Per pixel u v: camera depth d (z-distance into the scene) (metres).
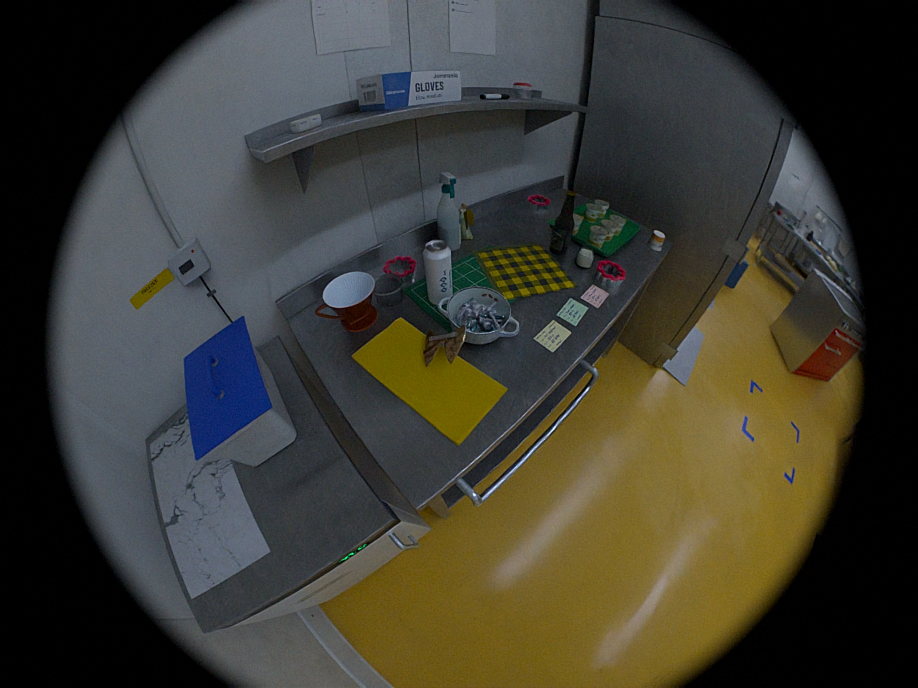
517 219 1.069
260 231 0.610
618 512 1.147
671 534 1.016
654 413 1.467
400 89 0.454
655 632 0.682
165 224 0.387
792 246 2.897
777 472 1.037
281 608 0.462
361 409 0.585
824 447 0.973
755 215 0.699
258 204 0.561
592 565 0.998
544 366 0.642
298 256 0.741
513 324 0.722
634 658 0.611
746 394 1.462
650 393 1.552
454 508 1.227
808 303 1.265
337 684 0.473
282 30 0.276
